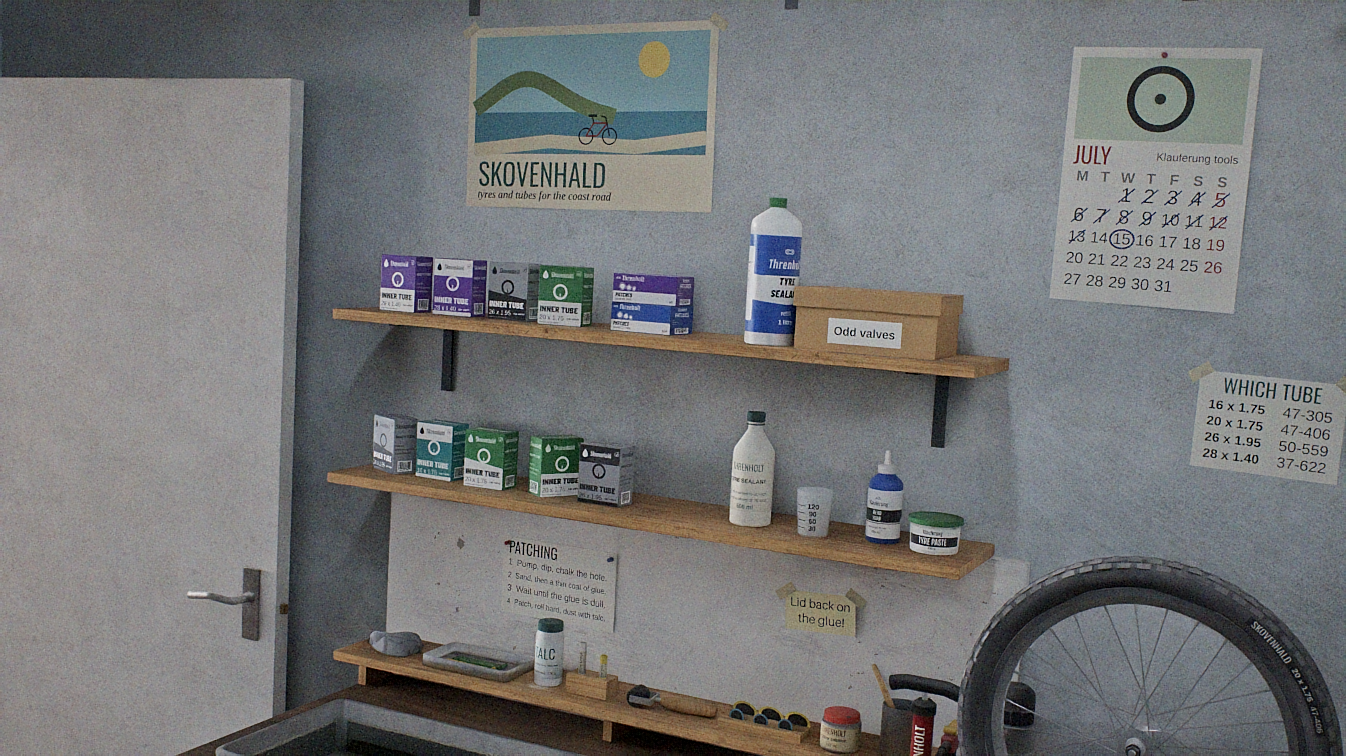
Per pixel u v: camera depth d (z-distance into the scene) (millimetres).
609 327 2587
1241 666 2239
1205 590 1875
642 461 2683
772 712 2485
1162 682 2293
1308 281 2163
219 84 2902
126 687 3114
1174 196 2237
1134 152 2260
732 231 2574
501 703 2800
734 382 2590
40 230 3135
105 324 3073
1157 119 2242
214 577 2990
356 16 2910
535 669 2657
